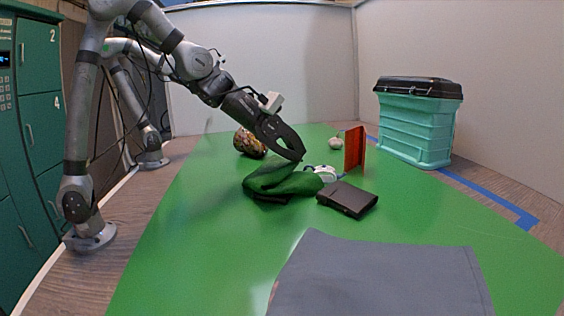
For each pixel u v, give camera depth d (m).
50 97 0.897
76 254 0.273
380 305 0.185
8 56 0.483
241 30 1.077
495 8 0.360
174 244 0.331
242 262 0.296
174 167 0.703
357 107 1.329
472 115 0.562
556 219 0.221
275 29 1.109
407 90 0.560
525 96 0.353
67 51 1.430
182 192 0.518
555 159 0.276
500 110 0.449
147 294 0.225
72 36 1.461
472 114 0.561
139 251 0.306
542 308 0.099
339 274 0.218
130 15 0.288
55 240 0.845
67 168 0.262
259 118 0.461
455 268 0.224
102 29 0.272
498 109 0.456
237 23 1.060
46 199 0.828
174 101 1.119
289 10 1.088
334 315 0.176
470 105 0.563
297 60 1.187
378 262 0.246
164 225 0.382
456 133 0.643
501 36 0.378
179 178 0.604
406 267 0.247
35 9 0.566
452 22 0.544
